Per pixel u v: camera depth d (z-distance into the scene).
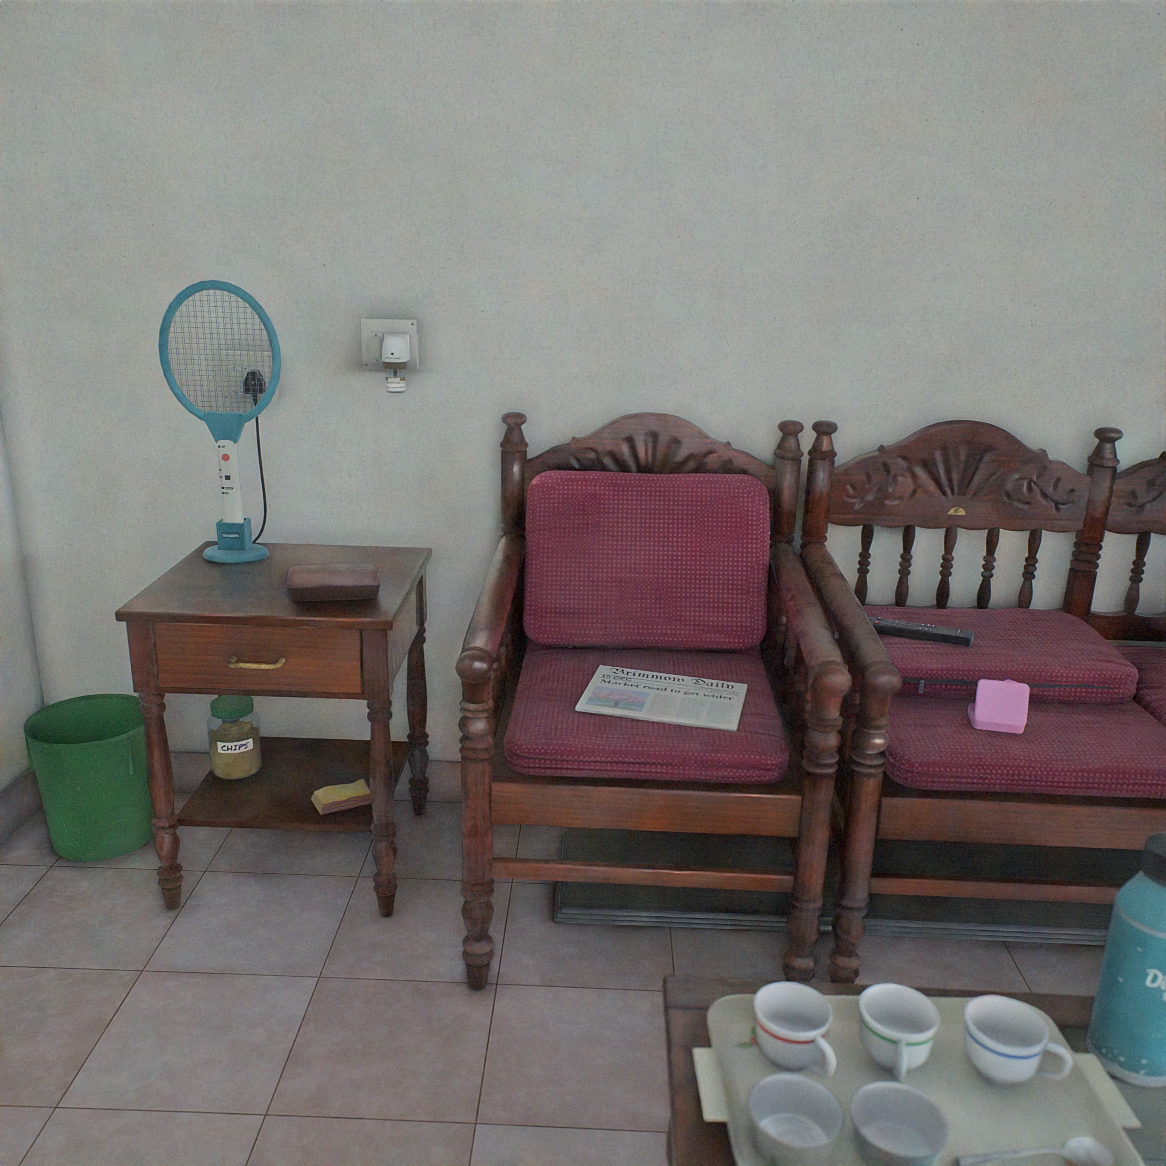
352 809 2.077
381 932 2.016
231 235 2.110
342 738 2.442
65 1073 1.678
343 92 2.023
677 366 2.157
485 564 2.301
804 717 1.814
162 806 1.992
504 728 1.935
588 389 2.177
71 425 2.240
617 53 1.986
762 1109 1.032
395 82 2.015
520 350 2.158
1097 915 2.080
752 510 2.085
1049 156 2.014
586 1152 1.553
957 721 1.842
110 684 2.420
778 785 1.759
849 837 1.746
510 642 2.173
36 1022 1.781
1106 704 1.929
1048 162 2.018
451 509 2.266
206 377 2.198
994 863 2.240
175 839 2.028
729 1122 1.009
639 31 1.973
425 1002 1.839
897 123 2.006
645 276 2.105
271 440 2.234
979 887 1.774
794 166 2.034
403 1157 1.539
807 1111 1.035
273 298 2.144
